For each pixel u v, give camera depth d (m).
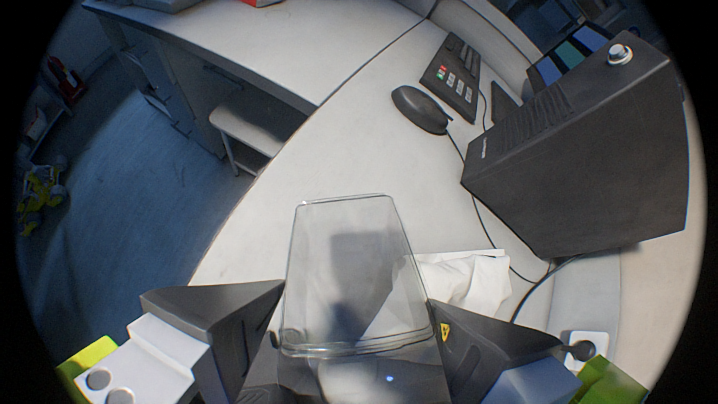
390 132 0.256
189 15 0.210
